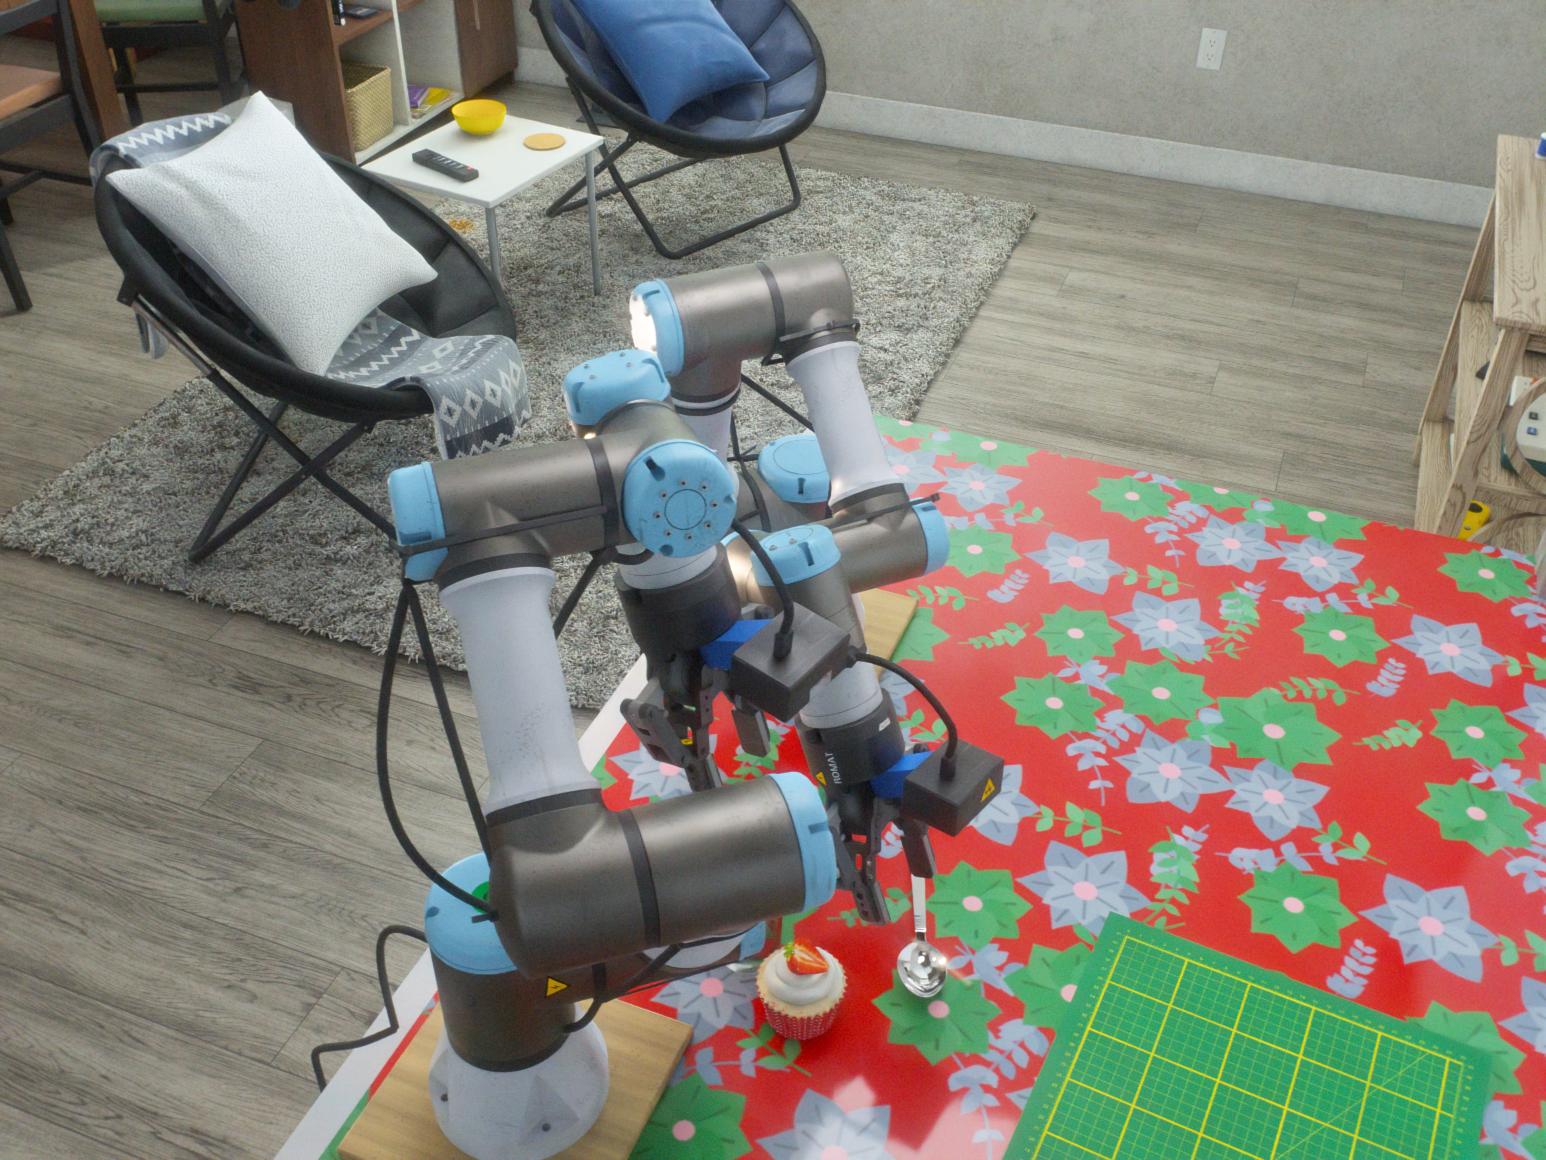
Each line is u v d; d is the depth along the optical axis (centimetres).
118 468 325.5
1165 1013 116.9
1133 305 394.5
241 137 289.2
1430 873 128.9
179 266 286.1
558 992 98.4
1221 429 346.2
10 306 386.8
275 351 285.6
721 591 96.1
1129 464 334.1
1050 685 147.6
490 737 78.9
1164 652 151.7
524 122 374.7
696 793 80.8
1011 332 381.9
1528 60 407.3
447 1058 104.9
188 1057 210.8
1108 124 458.5
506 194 341.3
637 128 379.5
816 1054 113.9
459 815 247.9
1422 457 314.7
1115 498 173.4
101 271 403.1
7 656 278.2
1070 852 130.3
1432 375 367.2
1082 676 148.7
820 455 139.8
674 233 420.6
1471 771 138.8
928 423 346.7
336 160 317.3
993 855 130.0
